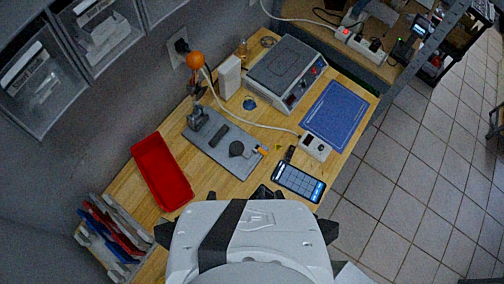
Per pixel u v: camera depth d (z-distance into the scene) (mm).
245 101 894
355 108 954
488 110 2331
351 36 1003
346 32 1005
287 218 180
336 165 860
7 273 246
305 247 143
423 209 1778
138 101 658
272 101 876
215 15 738
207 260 112
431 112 2148
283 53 920
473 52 2690
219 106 877
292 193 801
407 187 1826
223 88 808
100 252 622
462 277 1605
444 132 2089
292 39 955
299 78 901
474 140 2126
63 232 586
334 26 1060
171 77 737
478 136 2156
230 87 827
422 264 1613
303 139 848
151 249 649
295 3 1084
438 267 1619
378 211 1722
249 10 891
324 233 205
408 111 2101
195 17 663
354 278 824
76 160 534
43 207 474
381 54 992
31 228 441
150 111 736
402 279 1555
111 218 667
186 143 808
